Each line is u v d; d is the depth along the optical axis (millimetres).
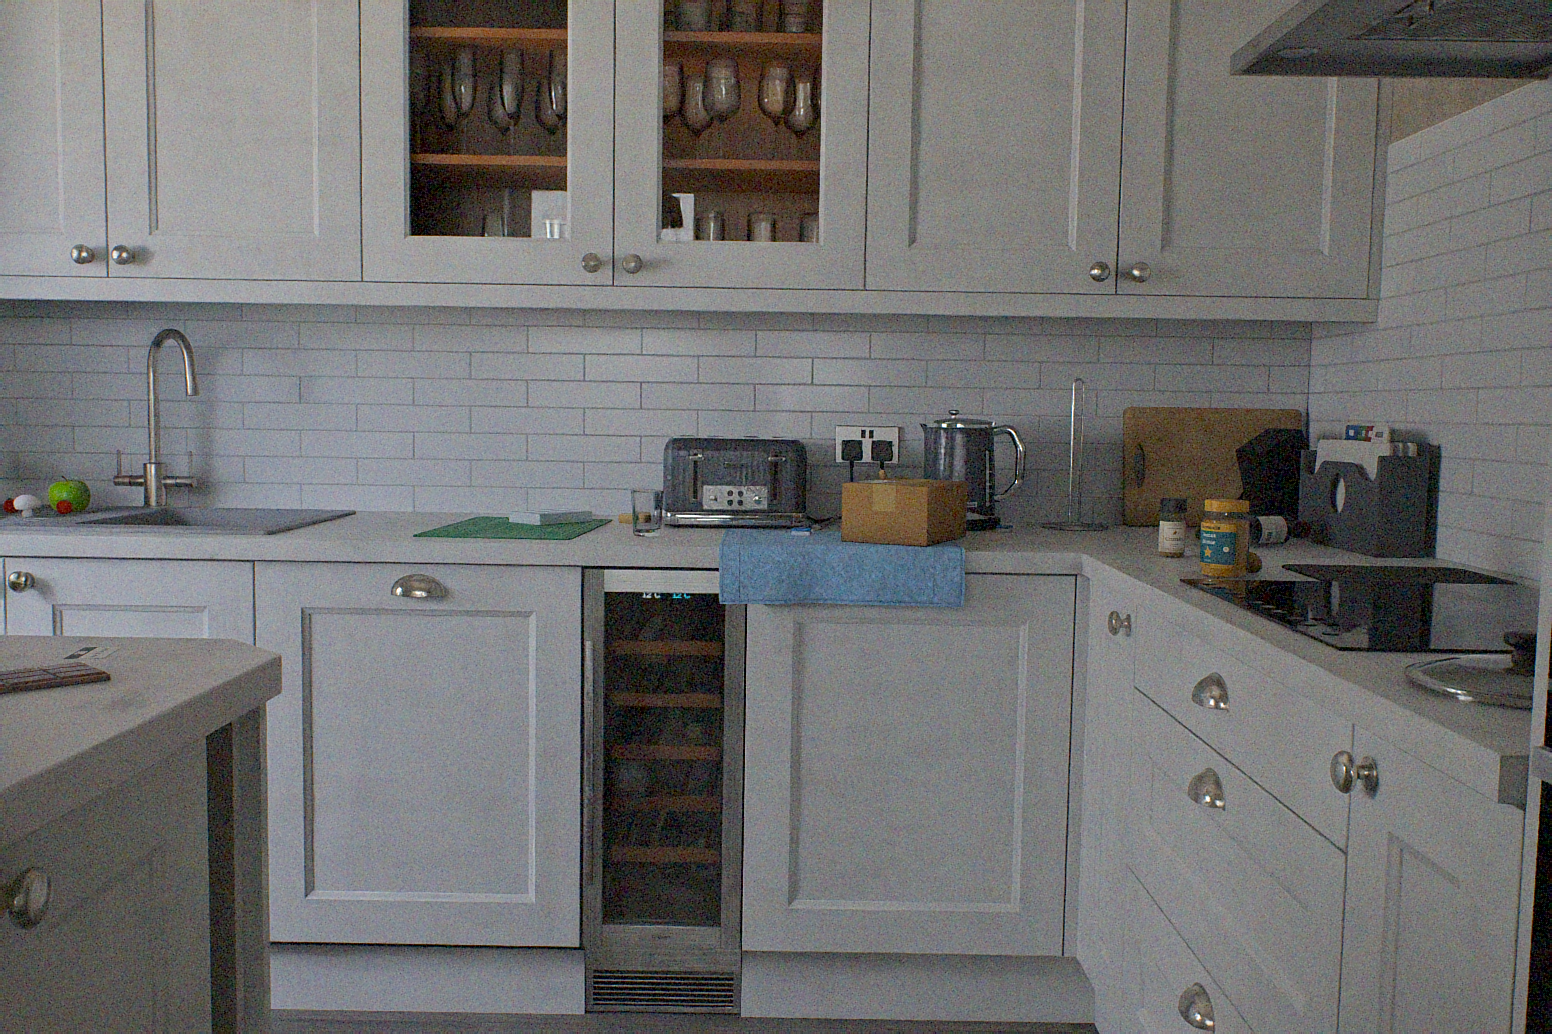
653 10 2617
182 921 1168
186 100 2642
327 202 2649
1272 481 2785
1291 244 2661
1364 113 2631
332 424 3022
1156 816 1998
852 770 2454
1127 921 2119
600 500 3035
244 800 1342
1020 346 3004
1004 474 3028
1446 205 2395
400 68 2628
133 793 1076
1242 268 2656
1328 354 2905
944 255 2655
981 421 2816
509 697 2444
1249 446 2860
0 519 2630
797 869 2470
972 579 2416
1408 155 2545
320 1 2617
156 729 1049
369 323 3005
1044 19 2626
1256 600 1782
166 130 2647
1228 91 2636
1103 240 2652
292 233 2659
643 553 2393
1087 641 2425
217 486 3034
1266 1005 1514
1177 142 2645
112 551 2395
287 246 2656
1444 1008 1130
